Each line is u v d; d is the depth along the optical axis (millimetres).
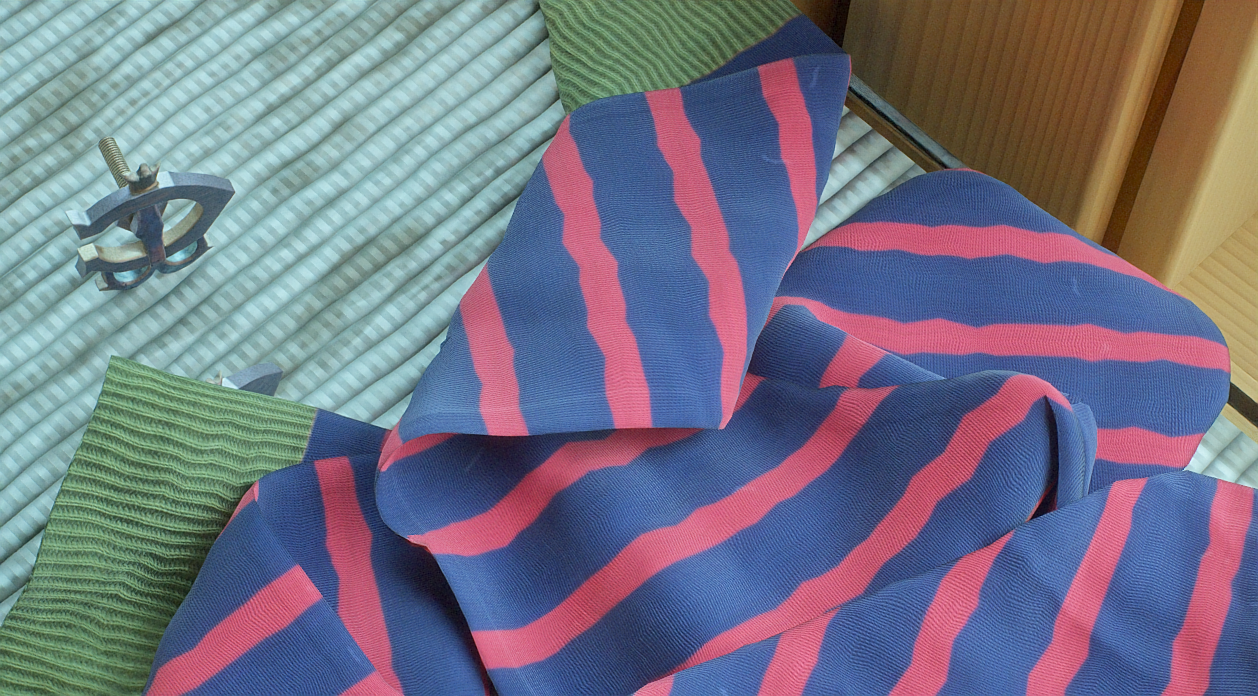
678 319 510
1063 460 497
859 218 547
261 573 480
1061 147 568
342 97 558
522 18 570
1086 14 535
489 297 516
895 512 501
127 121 552
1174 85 549
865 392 510
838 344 517
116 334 528
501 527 505
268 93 557
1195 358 536
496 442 509
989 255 544
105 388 474
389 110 557
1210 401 530
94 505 479
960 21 561
